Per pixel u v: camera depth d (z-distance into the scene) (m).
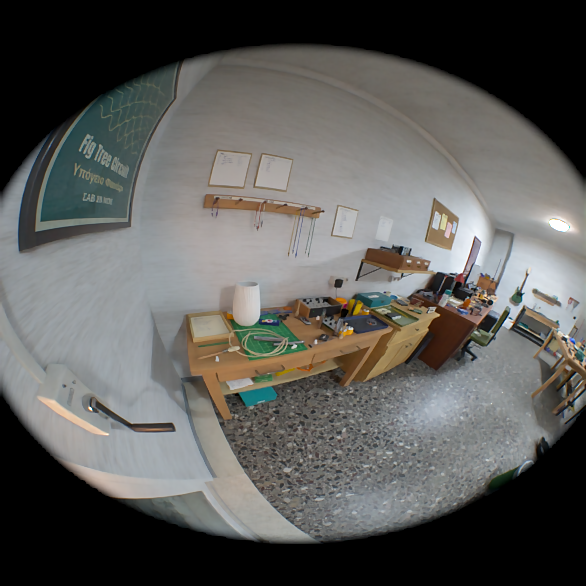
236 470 0.496
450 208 1.478
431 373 1.451
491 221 2.540
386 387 1.295
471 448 0.458
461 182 1.377
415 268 1.102
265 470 0.530
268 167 0.678
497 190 1.239
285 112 0.490
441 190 1.272
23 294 0.063
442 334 1.478
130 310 0.508
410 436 0.763
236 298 0.783
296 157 0.696
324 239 1.032
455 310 1.434
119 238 0.403
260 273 0.973
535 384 0.842
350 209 0.988
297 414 1.005
